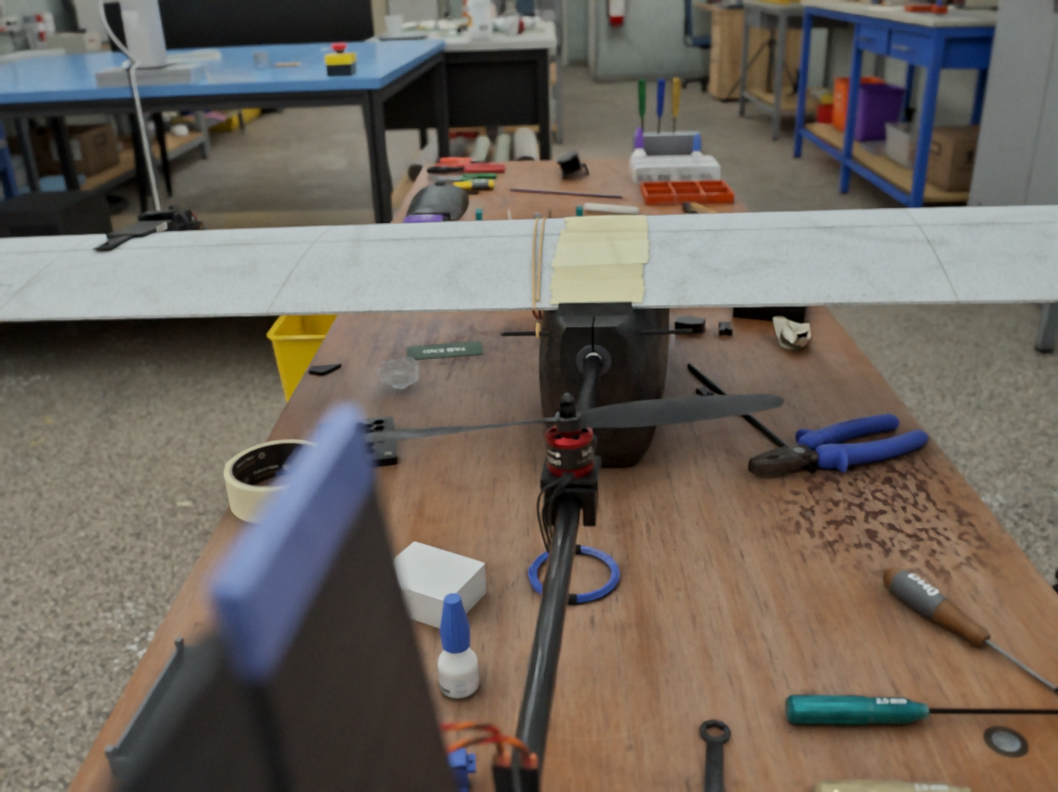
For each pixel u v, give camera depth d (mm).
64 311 838
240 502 766
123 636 1755
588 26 10718
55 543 2053
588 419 535
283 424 937
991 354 2838
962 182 3901
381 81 2410
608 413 538
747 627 631
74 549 2029
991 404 2527
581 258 826
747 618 640
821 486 794
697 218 899
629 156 5845
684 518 757
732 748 535
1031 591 654
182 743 101
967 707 556
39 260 934
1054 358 2795
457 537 743
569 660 608
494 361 1067
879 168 4382
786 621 635
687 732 547
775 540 724
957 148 3839
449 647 565
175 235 977
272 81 2409
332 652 145
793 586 670
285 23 4344
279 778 128
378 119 2446
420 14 10322
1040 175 3135
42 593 1885
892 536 723
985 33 3528
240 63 2935
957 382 2663
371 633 165
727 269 789
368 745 163
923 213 865
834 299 738
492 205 1750
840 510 759
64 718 1561
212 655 108
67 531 2097
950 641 610
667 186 1811
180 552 2007
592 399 662
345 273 845
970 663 590
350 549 154
